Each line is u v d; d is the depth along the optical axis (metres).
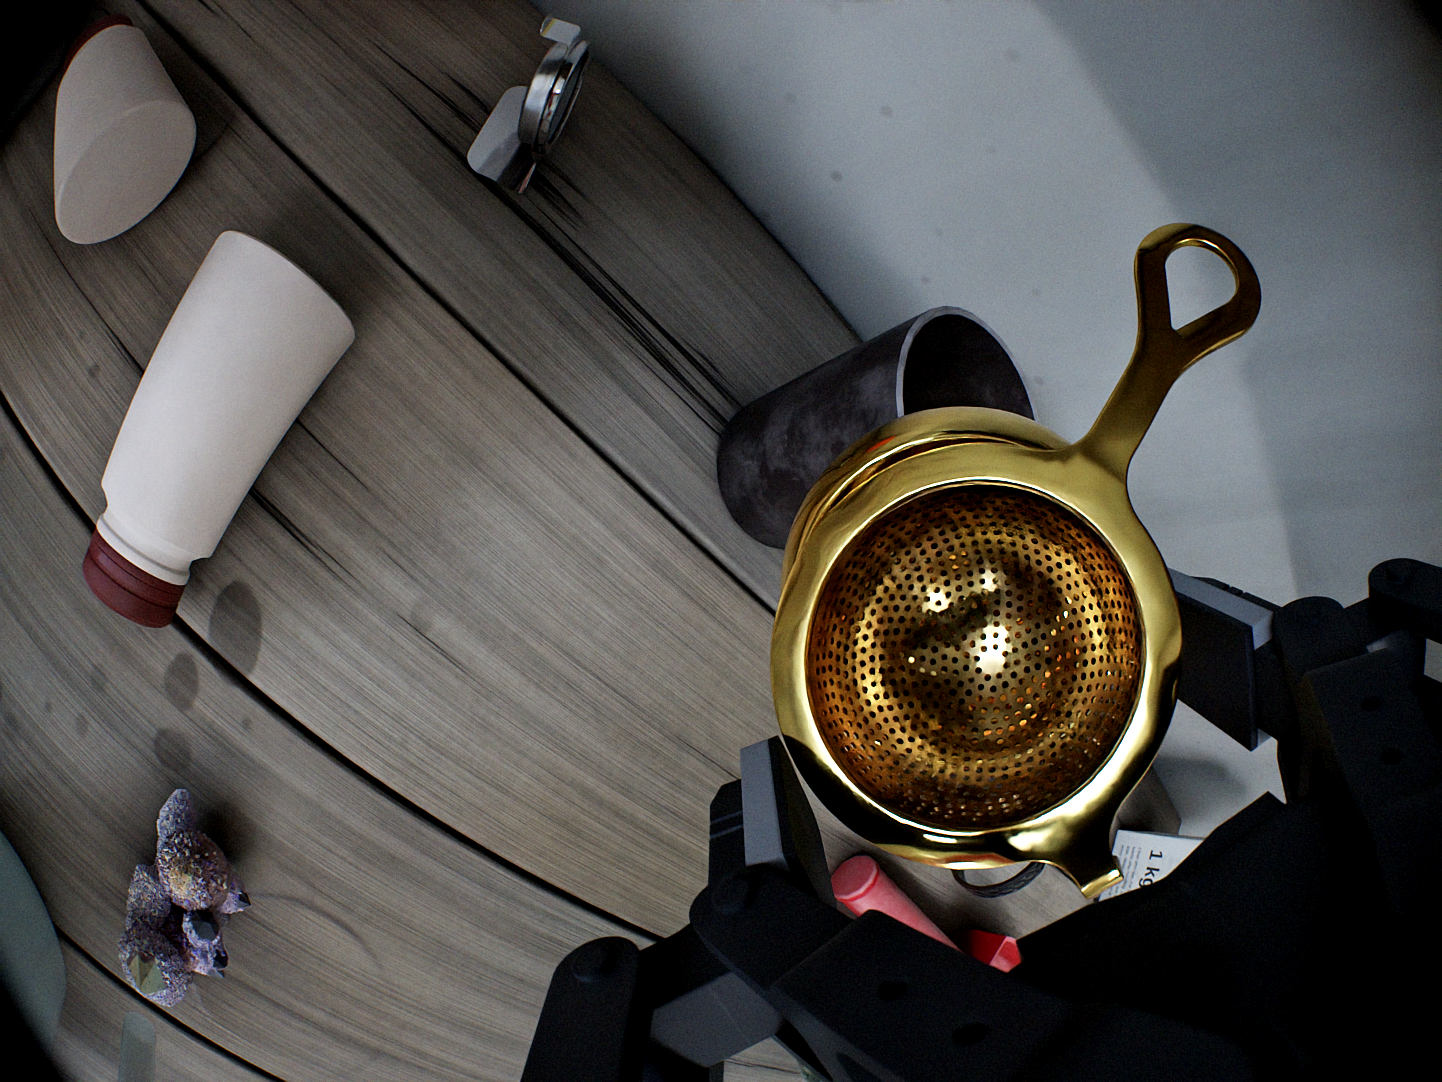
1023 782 0.111
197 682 0.164
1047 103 0.198
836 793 0.109
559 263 0.253
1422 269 0.138
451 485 0.225
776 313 0.318
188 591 0.164
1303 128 0.138
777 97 0.253
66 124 0.081
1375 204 0.137
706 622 0.284
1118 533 0.098
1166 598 0.092
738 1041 0.069
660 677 0.270
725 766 0.285
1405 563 0.063
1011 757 0.118
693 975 0.069
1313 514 0.267
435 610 0.219
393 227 0.211
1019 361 0.314
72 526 0.135
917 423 0.116
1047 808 0.096
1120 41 0.159
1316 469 0.247
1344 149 0.131
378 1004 0.184
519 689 0.236
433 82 0.216
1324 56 0.108
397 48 0.204
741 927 0.069
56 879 0.108
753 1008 0.070
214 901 0.129
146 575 0.129
